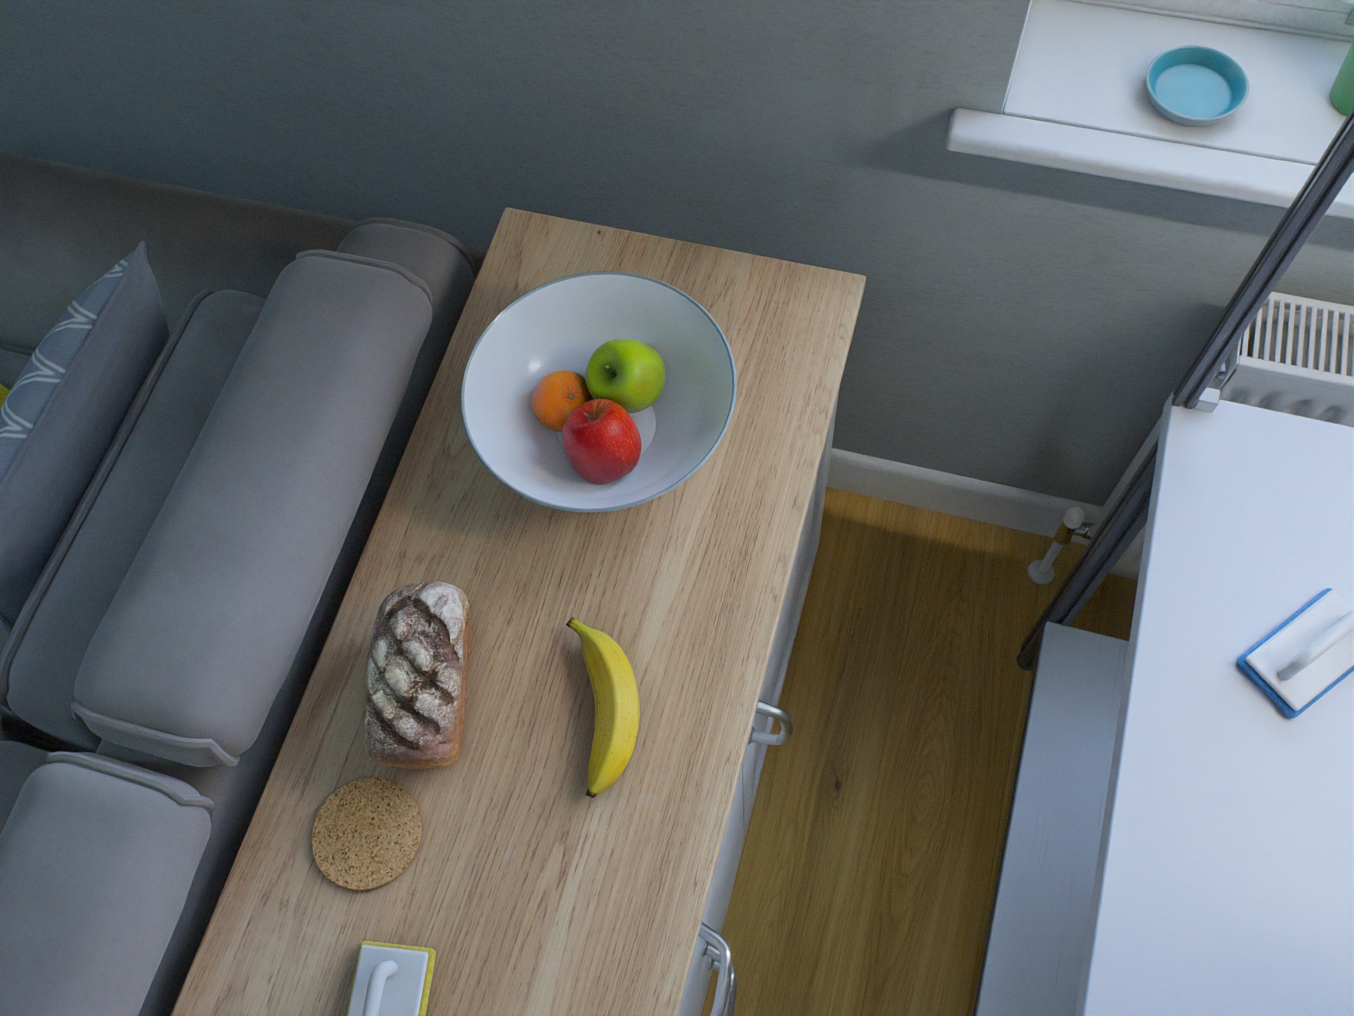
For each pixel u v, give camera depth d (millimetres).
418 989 1006
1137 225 1316
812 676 1936
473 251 1598
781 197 1442
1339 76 1176
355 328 1205
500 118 1456
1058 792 1612
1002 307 1513
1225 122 1198
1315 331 1312
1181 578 1121
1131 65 1237
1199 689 1076
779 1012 1729
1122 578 1971
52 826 1011
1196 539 1136
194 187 1799
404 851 1066
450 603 1069
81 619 1223
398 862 1063
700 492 1203
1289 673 1045
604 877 1051
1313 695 1050
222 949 1047
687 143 1402
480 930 1039
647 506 1200
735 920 1787
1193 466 1168
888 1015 1718
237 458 1146
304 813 1093
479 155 1533
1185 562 1127
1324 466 1159
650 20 1246
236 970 1039
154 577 1097
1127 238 1339
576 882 1051
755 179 1425
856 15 1166
